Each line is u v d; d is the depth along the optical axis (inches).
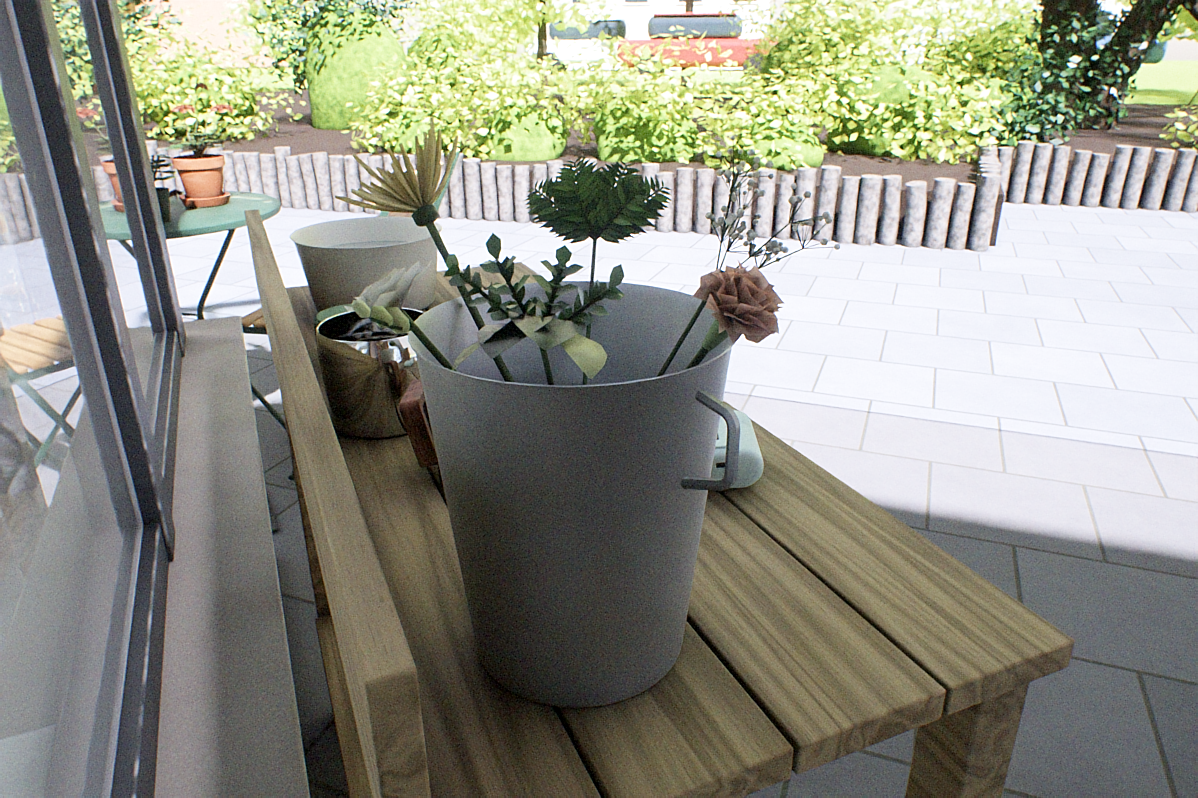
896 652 19.94
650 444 15.44
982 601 21.72
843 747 17.94
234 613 33.96
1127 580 75.52
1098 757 56.98
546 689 18.11
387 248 42.08
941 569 23.04
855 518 25.52
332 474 18.43
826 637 20.45
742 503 26.39
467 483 16.41
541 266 181.36
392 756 13.11
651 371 20.56
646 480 15.80
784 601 21.77
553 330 12.48
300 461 24.51
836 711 18.20
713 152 238.15
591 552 16.22
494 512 16.26
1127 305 152.24
